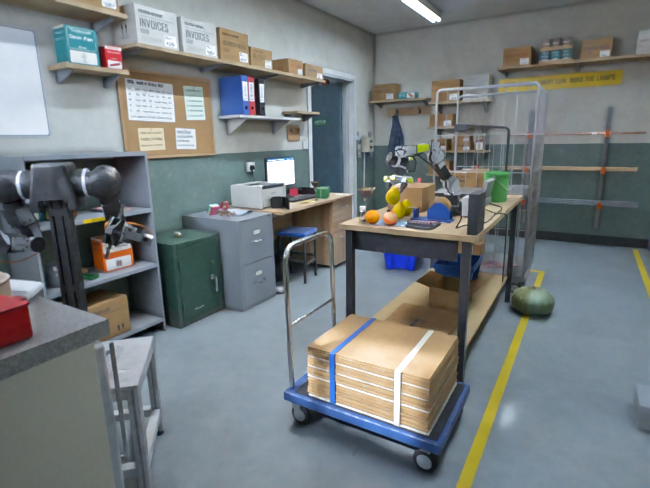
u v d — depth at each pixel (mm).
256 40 4057
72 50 2486
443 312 2658
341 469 1737
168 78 3252
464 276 2035
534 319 3117
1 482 832
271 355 2669
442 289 2749
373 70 6219
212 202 3779
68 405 930
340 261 4527
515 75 5310
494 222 2312
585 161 5109
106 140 2898
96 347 1000
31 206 1443
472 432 1939
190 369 2523
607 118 4890
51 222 1495
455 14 5195
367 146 6061
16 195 1443
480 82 5273
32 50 2465
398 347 1881
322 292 3751
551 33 5032
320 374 1897
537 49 5136
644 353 2606
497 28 5310
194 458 1813
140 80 3054
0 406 818
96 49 2600
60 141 2648
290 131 4604
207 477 1709
